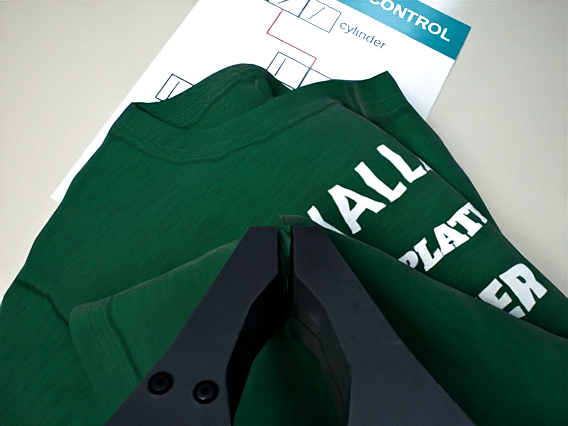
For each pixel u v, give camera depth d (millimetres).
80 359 172
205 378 98
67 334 184
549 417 147
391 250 179
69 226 200
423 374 99
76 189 204
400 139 199
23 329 186
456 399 157
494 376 149
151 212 201
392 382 98
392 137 191
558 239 223
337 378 113
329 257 127
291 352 150
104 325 171
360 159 185
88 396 179
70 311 187
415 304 152
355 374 99
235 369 109
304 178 188
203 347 104
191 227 195
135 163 210
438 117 237
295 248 130
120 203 204
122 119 216
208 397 94
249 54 236
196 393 95
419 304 152
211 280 166
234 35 239
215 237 193
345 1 251
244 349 116
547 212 227
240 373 116
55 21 235
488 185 229
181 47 234
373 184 182
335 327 109
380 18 249
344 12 248
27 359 181
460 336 150
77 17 237
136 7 241
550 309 178
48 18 235
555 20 262
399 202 180
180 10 243
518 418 149
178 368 100
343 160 186
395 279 152
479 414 154
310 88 210
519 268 177
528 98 245
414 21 251
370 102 201
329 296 116
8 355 183
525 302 176
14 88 223
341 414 114
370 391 96
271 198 189
